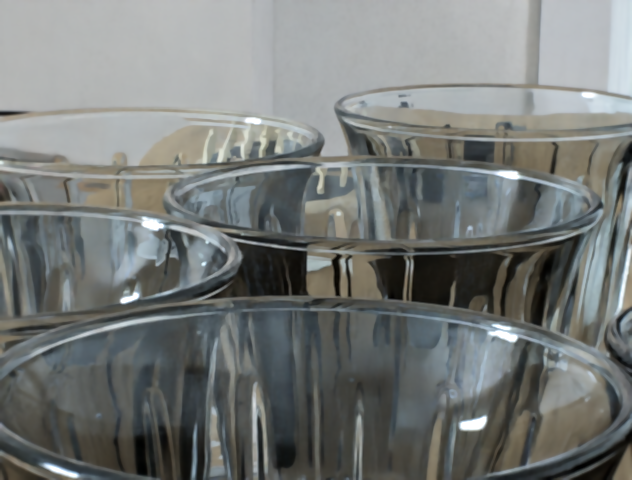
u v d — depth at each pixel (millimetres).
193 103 3323
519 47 3506
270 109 3543
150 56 3313
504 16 3496
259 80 3381
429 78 3537
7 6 3322
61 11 3313
